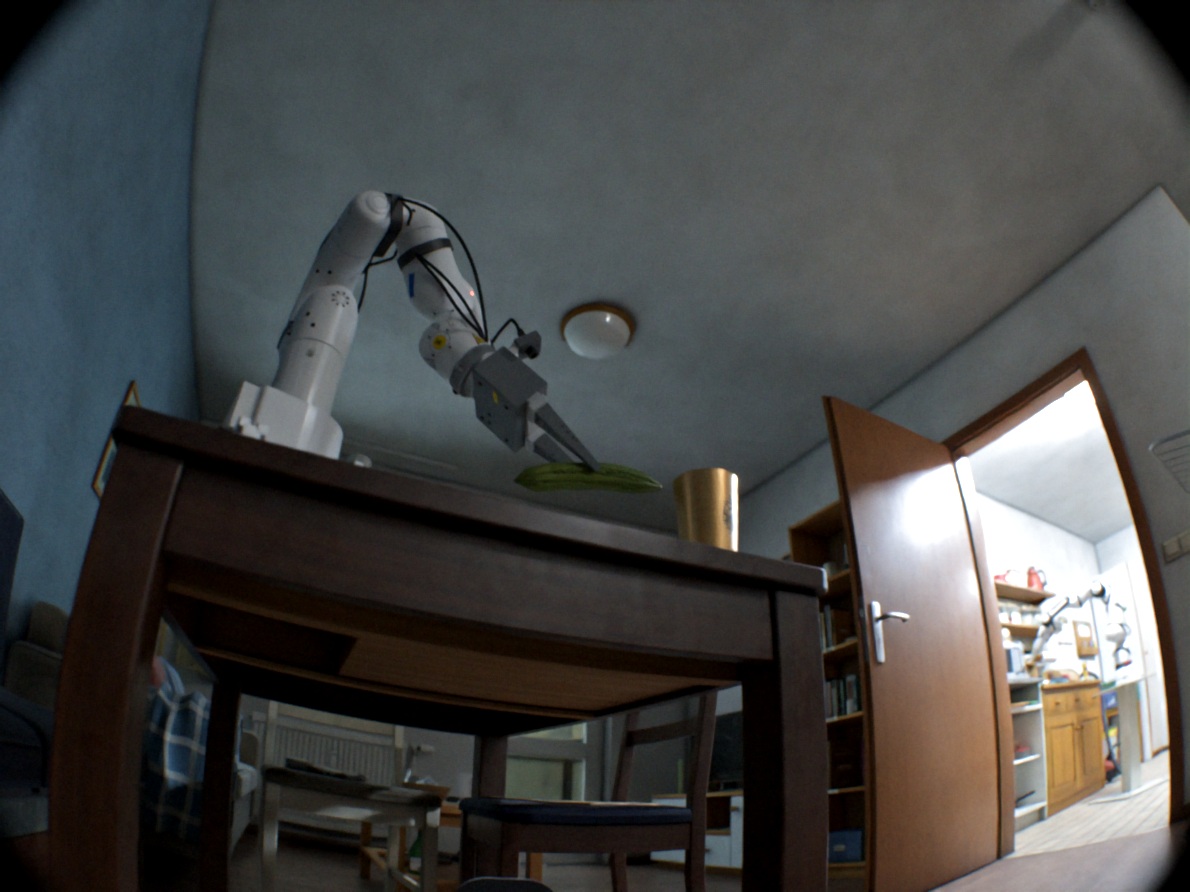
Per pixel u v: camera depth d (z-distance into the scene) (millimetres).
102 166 1253
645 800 3849
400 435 3801
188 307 2691
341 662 878
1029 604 4047
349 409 3562
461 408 3543
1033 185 1954
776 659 656
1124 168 1724
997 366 2629
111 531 411
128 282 1802
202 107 1766
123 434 441
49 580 1559
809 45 1643
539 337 894
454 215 2364
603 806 1091
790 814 570
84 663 355
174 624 695
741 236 2424
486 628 554
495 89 1865
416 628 623
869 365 3087
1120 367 1960
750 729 657
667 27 1643
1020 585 3823
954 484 2690
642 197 2281
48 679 1218
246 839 2440
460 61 1758
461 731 1509
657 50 1723
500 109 1939
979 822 1871
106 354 1788
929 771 1868
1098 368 2073
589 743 3967
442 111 1935
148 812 1171
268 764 1355
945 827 1789
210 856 1039
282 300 2751
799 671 656
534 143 2071
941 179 2038
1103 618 4509
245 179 2108
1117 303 1988
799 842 558
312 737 3049
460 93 1873
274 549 484
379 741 3211
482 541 575
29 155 843
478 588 553
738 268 2580
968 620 2317
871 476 2386
